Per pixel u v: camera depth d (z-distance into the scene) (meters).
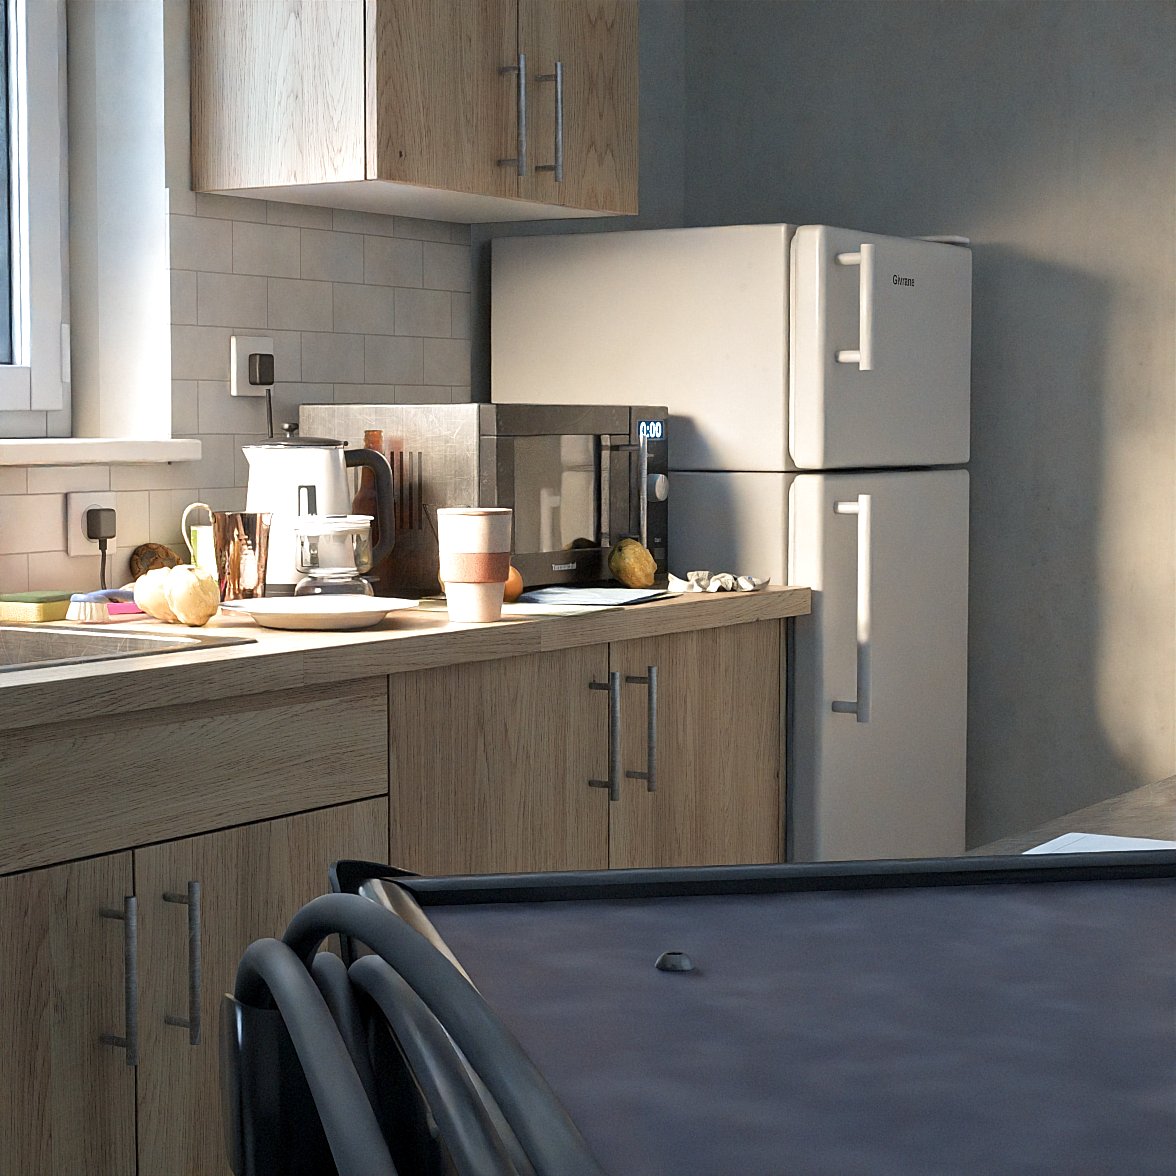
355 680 2.744
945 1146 0.340
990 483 4.176
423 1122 0.373
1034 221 4.108
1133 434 4.035
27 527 3.093
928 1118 0.354
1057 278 4.091
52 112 3.323
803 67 4.324
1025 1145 0.341
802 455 3.611
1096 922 0.494
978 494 4.189
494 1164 0.294
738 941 0.475
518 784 3.031
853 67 4.272
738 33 4.391
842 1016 0.415
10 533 3.069
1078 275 4.071
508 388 3.887
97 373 3.380
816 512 3.604
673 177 4.435
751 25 4.376
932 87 4.194
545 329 3.843
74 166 3.382
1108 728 4.087
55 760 2.350
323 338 3.584
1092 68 4.039
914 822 3.915
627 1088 0.369
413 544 3.371
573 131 3.558
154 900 2.475
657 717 3.313
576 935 0.480
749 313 3.645
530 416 3.353
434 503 3.348
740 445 3.666
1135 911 0.506
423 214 3.704
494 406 3.285
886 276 3.755
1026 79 4.102
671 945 0.471
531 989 0.434
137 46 3.308
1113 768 4.086
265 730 2.614
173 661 2.469
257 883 2.612
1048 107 4.083
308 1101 0.430
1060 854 0.544
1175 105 3.967
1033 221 4.109
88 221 3.374
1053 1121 0.352
